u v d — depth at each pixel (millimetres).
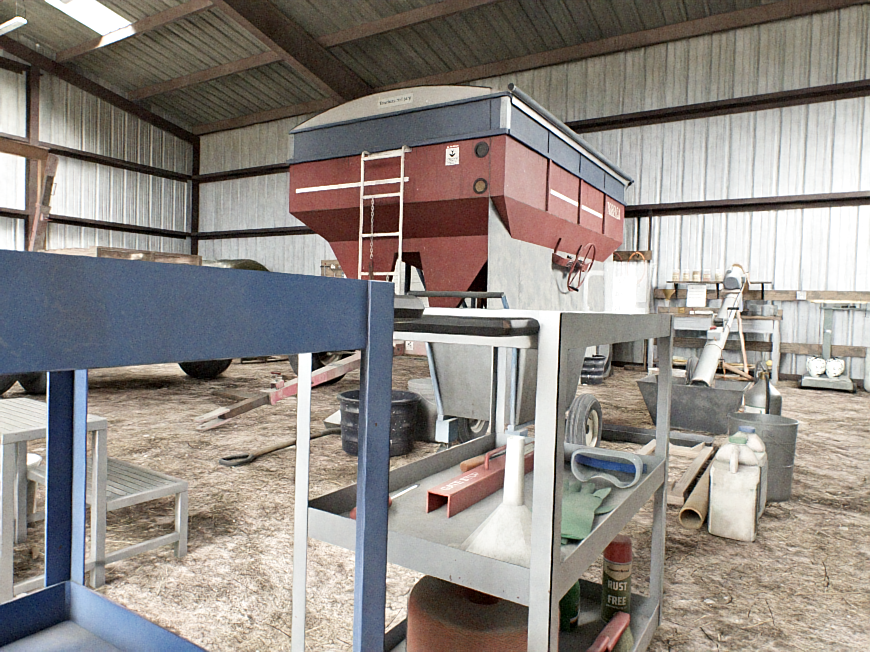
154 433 3774
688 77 8730
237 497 2598
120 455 3227
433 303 5654
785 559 2113
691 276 8720
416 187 5273
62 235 12263
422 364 8734
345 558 2010
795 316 8058
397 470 1253
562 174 5923
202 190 14648
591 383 6947
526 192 5197
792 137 8037
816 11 7768
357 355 5266
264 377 6701
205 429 3880
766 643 1567
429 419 3767
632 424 4543
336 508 1092
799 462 3530
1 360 234
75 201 12448
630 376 7964
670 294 8418
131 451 3317
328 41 10116
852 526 2469
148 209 13857
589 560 912
